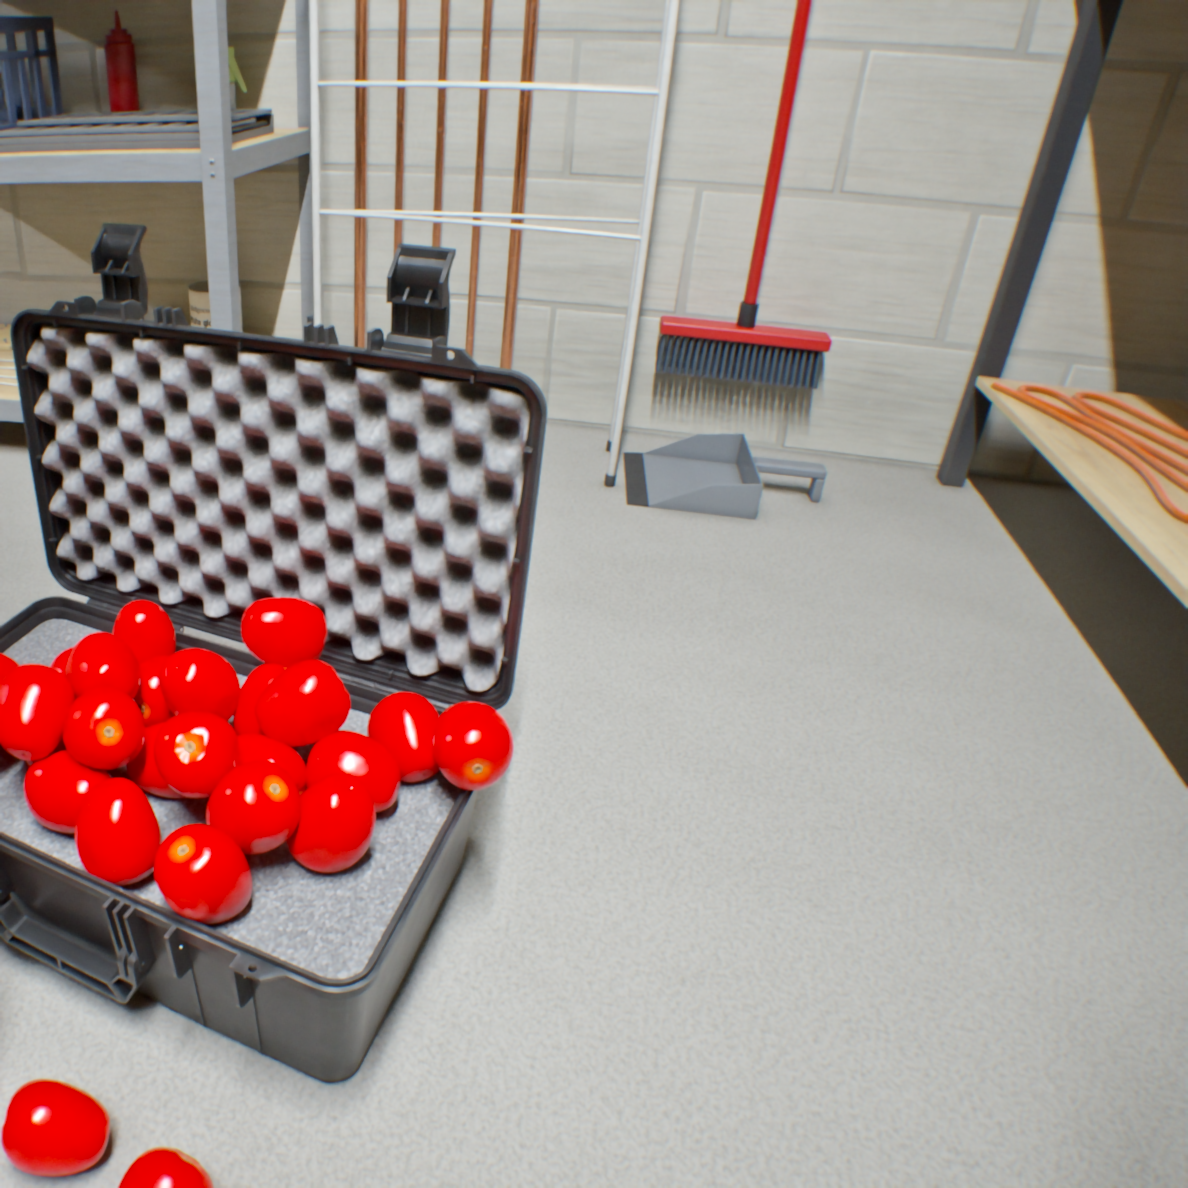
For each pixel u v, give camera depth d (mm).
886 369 1517
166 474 852
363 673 827
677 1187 577
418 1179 591
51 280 1927
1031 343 1420
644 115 1438
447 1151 607
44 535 938
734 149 1422
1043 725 966
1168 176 1239
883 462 1594
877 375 1527
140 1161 548
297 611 766
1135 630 1121
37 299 1959
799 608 1185
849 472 1556
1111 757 915
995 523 1388
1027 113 1263
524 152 1464
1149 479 1044
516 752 962
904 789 891
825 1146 593
